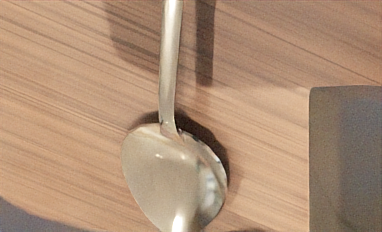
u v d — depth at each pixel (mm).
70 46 193
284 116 194
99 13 182
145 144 210
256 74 185
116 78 198
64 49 194
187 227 236
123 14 180
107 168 231
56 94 209
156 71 193
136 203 243
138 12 178
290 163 208
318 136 118
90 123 216
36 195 253
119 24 183
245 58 182
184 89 195
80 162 232
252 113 196
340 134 102
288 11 167
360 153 98
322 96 112
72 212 256
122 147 209
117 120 212
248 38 176
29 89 211
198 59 186
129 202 243
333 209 111
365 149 97
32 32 192
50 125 221
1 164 244
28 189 252
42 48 196
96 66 197
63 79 204
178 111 203
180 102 200
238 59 182
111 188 239
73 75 201
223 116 200
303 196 218
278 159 208
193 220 233
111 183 237
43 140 228
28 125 224
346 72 177
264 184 219
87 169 234
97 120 214
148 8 177
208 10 173
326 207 117
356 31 167
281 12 168
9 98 216
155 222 236
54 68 201
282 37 174
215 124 203
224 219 238
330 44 172
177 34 166
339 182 105
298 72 181
